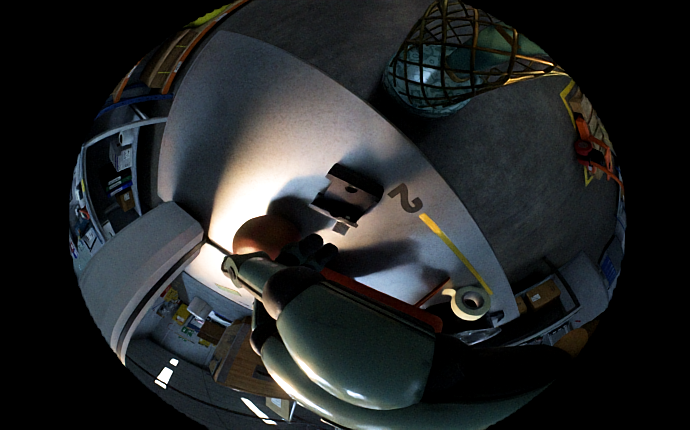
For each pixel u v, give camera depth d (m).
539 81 0.299
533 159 0.632
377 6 0.253
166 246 0.121
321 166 0.123
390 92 0.516
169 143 0.115
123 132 0.422
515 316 0.296
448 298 0.225
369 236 0.161
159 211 0.131
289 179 0.133
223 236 0.193
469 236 0.146
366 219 0.149
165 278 0.131
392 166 0.116
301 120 0.102
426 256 0.169
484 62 0.209
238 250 0.115
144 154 0.881
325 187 0.134
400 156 0.111
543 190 0.724
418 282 0.201
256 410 1.739
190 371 2.547
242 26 0.313
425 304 0.241
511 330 1.220
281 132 0.108
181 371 2.051
